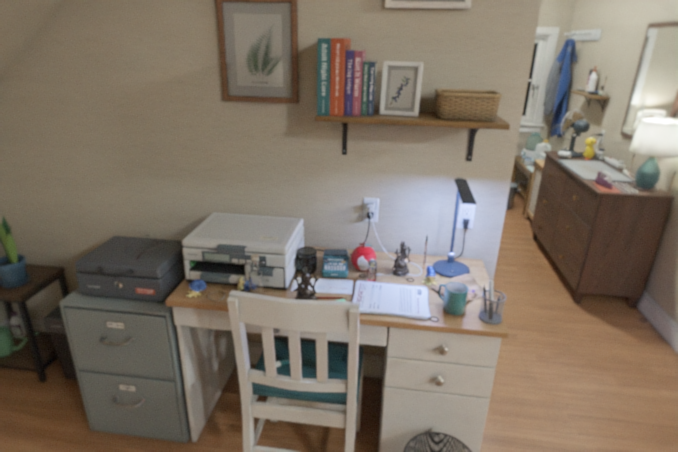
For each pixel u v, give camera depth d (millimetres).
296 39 1849
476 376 1671
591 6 4334
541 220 3938
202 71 1968
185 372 1882
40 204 2333
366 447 2023
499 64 1801
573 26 4758
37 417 2141
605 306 3162
